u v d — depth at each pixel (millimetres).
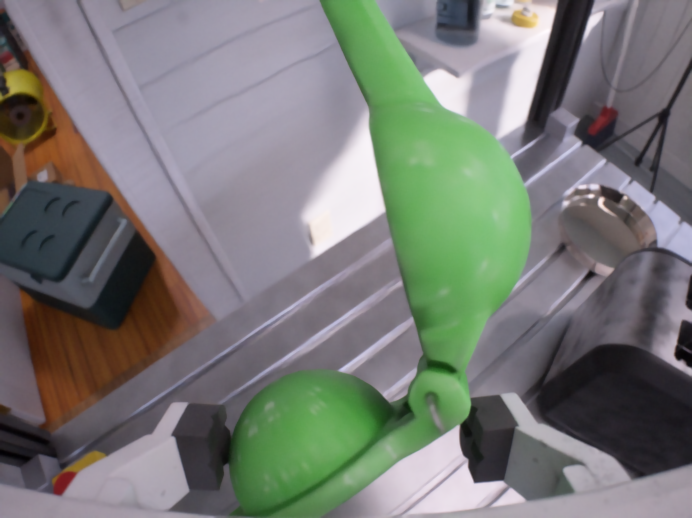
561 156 619
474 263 80
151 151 668
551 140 639
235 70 688
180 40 586
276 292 528
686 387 252
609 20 1445
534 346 461
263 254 1105
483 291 84
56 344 1496
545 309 484
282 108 813
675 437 282
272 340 493
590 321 362
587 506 56
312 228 1152
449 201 77
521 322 478
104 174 2014
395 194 78
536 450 86
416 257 79
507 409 99
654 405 276
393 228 78
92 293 1331
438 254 78
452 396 89
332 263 544
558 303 499
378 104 97
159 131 671
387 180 79
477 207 78
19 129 2228
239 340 496
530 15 812
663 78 1503
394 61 100
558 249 541
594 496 58
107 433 445
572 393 341
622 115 1802
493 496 389
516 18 818
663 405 269
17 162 1832
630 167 1757
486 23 838
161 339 1480
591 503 56
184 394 463
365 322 496
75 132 2262
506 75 1251
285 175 957
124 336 1497
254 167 875
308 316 506
